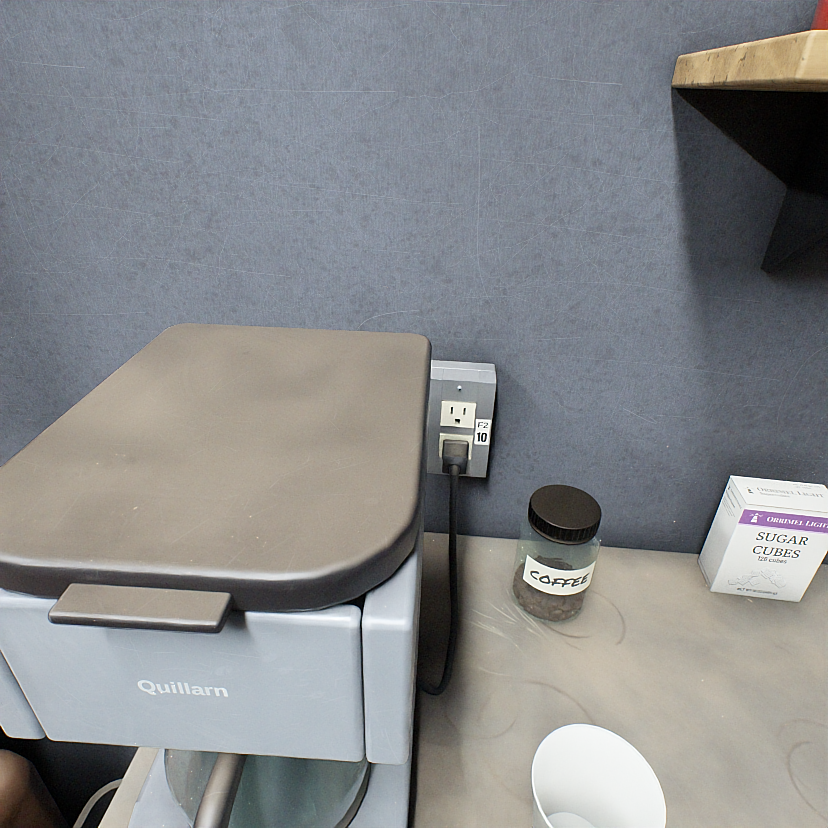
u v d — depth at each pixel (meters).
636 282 0.525
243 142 0.494
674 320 0.540
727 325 0.538
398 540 0.216
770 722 0.486
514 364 0.578
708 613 0.588
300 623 0.208
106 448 0.260
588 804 0.407
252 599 0.199
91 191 0.527
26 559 0.200
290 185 0.509
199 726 0.246
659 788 0.349
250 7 0.444
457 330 0.564
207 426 0.279
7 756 0.738
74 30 0.462
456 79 0.456
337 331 0.393
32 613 0.213
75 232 0.548
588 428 0.608
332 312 0.566
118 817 0.409
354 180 0.502
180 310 0.580
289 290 0.559
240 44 0.457
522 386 0.589
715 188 0.479
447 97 0.463
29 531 0.211
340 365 0.345
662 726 0.480
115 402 0.297
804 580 0.589
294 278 0.552
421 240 0.523
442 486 0.664
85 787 1.118
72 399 0.648
